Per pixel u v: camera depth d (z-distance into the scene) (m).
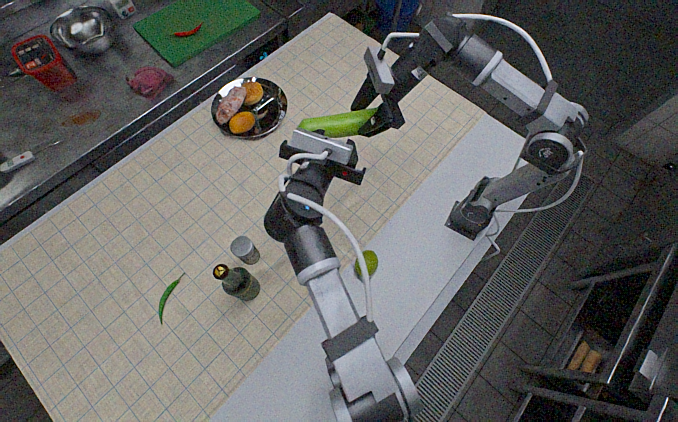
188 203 0.896
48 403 0.697
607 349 1.384
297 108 1.041
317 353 0.754
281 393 0.719
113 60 1.134
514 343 1.585
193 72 1.122
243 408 0.706
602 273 1.559
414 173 0.956
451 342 1.580
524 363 1.550
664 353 0.931
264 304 0.793
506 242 1.797
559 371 1.267
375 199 0.918
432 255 0.858
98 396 0.705
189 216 0.881
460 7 2.173
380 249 0.860
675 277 1.132
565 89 2.270
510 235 1.814
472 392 1.494
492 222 0.902
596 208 1.899
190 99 1.154
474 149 0.999
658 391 0.868
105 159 1.049
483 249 0.872
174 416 0.695
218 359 0.742
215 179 0.929
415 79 0.551
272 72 1.101
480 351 1.567
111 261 0.825
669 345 0.939
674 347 0.921
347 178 0.538
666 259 1.159
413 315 0.795
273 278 0.820
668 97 1.728
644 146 1.978
